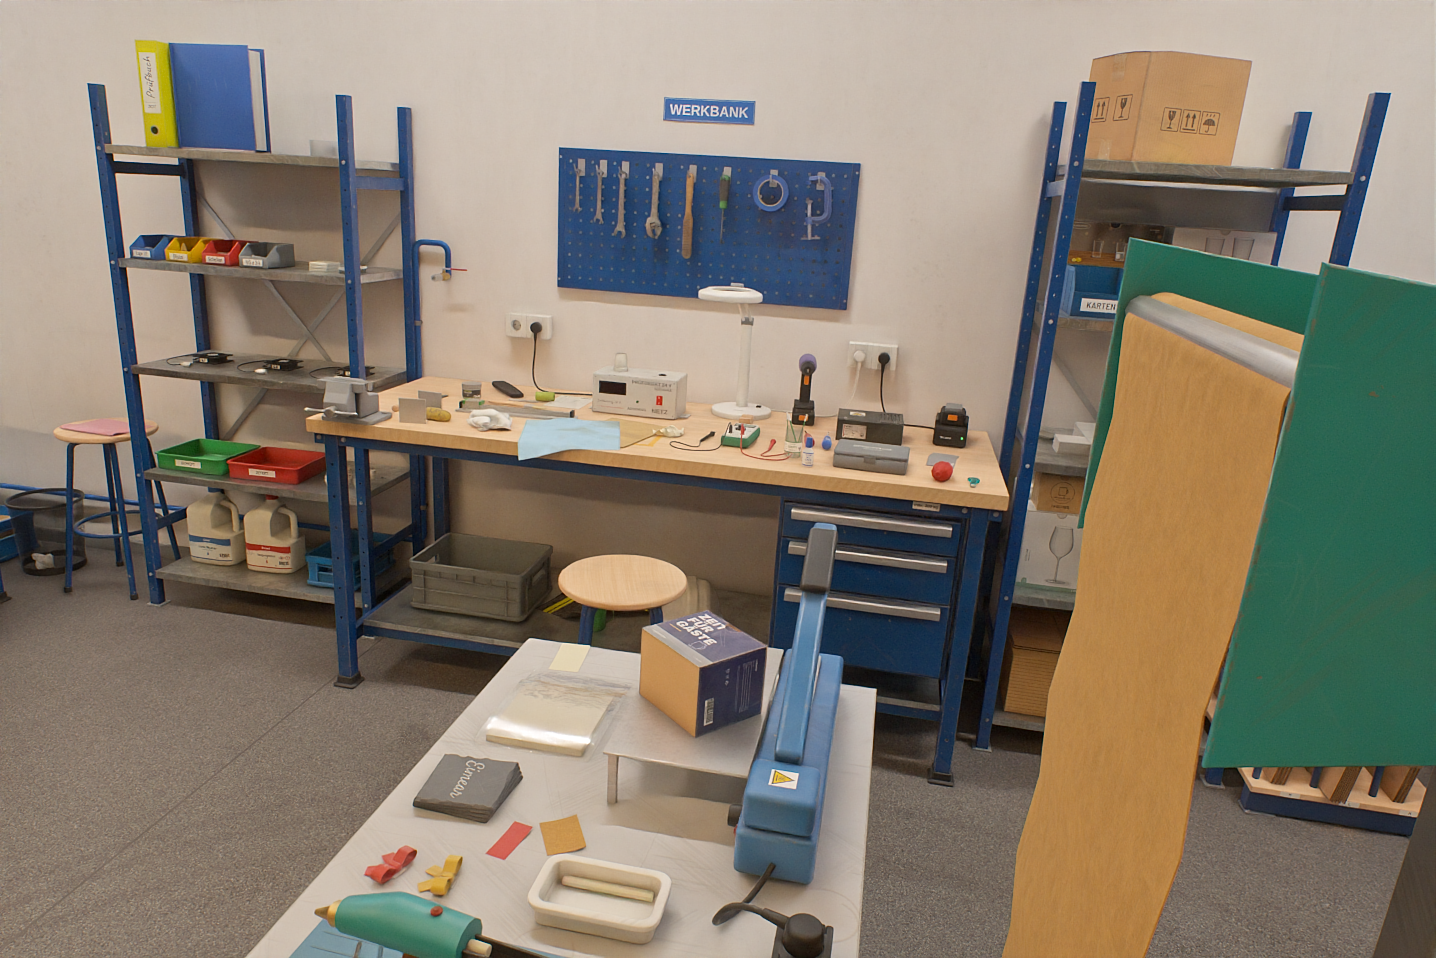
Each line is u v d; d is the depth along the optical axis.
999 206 2.948
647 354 3.302
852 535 2.567
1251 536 0.489
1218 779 2.774
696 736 1.189
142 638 3.263
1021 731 3.015
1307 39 2.671
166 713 2.827
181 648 3.211
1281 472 0.448
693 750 1.162
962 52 2.852
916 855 2.406
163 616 3.430
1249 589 0.466
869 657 2.655
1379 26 2.630
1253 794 2.651
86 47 3.401
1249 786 2.651
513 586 3.061
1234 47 2.711
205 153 2.984
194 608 3.507
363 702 2.950
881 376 3.096
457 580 3.094
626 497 3.465
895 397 3.173
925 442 2.941
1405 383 0.428
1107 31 2.762
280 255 3.146
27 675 2.987
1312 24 2.660
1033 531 2.753
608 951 0.945
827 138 2.993
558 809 1.156
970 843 2.465
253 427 3.695
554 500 3.526
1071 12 2.767
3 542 3.789
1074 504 2.714
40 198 3.605
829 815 1.176
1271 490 0.452
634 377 3.010
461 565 3.402
